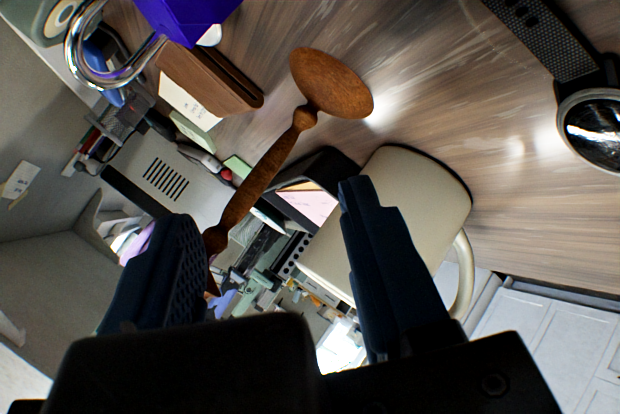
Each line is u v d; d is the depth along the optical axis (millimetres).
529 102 138
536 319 2158
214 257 2840
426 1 129
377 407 52
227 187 984
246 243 1095
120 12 341
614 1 81
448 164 224
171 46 284
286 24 199
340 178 313
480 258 325
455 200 226
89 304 770
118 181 906
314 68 209
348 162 318
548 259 239
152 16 136
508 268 302
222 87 299
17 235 755
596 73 100
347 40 180
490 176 204
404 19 144
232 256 5169
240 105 312
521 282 2558
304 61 212
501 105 151
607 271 198
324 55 202
